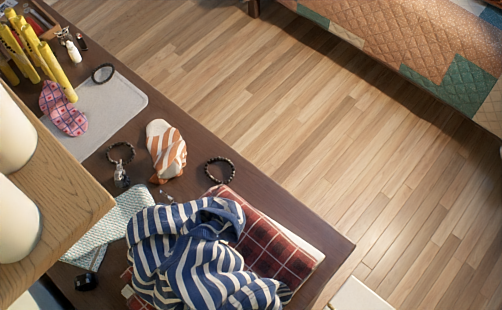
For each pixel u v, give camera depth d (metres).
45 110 1.048
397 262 1.672
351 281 0.920
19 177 0.458
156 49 2.290
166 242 0.738
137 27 2.384
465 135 1.940
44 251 0.414
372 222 1.761
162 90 2.150
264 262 0.776
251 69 2.186
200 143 0.982
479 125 1.716
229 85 2.143
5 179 0.373
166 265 0.658
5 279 0.401
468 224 1.728
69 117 1.029
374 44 1.840
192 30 2.345
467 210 1.759
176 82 2.171
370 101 2.058
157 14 2.427
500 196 1.779
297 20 2.346
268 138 1.983
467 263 1.647
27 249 0.407
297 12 2.048
